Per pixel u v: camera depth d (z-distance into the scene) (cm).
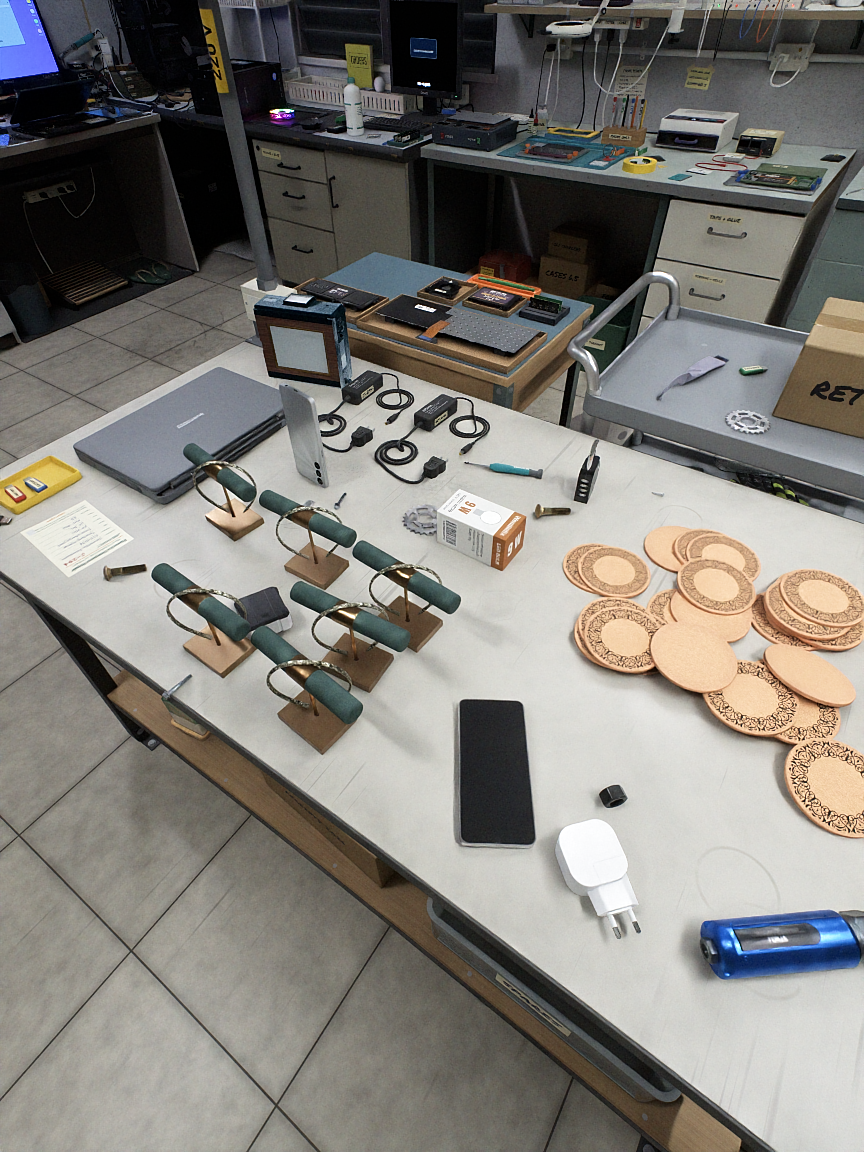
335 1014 114.7
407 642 67.9
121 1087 108.9
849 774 64.9
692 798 64.9
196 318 322.1
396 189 263.2
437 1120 104.7
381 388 124.3
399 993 116.6
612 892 56.5
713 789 65.5
